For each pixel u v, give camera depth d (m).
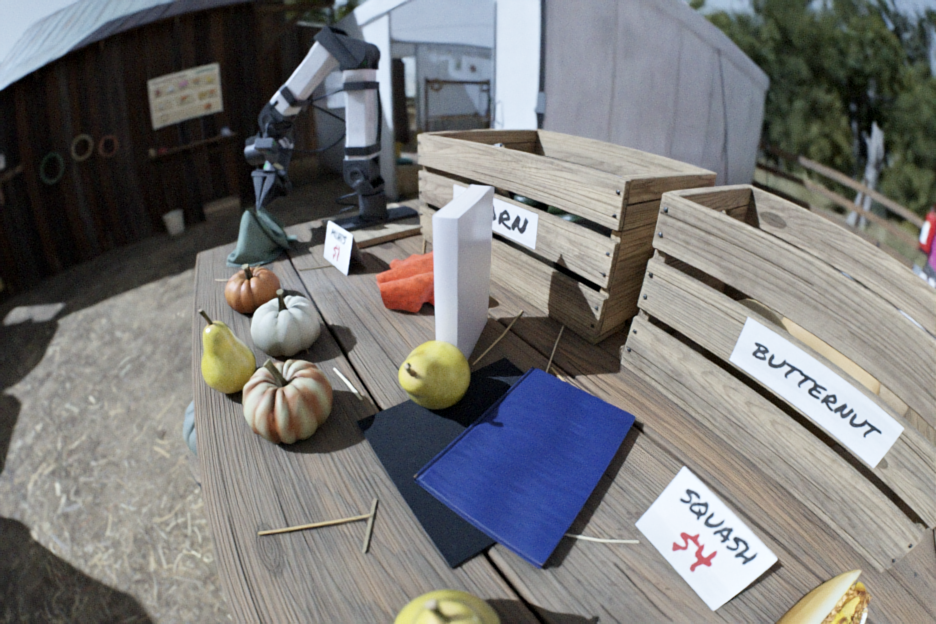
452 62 6.863
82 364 1.720
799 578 0.174
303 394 0.334
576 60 1.954
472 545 0.259
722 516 0.199
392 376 0.433
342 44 0.598
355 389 0.414
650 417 0.367
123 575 0.775
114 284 2.705
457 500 0.284
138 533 0.939
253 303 0.526
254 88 3.696
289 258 0.746
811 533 0.206
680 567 0.219
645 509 0.276
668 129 2.808
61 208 2.818
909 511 0.126
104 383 1.599
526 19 1.820
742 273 0.272
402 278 0.564
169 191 3.689
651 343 0.389
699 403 0.346
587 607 0.211
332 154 5.720
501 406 0.372
